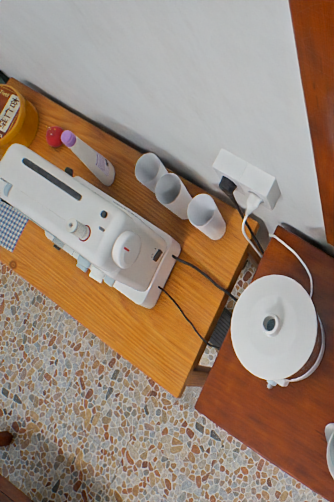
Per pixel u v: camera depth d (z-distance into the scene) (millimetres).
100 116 1094
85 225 777
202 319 1034
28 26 756
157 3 444
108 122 1104
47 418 1747
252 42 419
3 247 1101
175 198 1075
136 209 1100
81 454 1711
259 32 398
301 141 569
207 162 915
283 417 894
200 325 1032
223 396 908
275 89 481
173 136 880
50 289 1069
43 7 632
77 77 880
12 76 1295
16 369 1796
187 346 1023
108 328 1041
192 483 1672
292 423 891
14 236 1105
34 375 1787
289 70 431
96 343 1803
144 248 896
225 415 900
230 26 413
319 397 899
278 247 966
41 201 795
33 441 1730
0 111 1106
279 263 959
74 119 1169
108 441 1718
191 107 674
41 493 1686
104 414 1741
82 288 1065
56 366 1791
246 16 385
